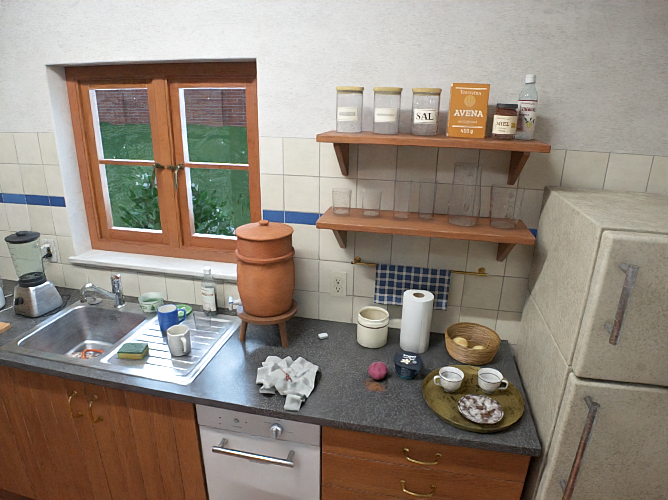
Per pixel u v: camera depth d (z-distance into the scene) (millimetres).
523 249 1637
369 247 1762
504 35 1420
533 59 1425
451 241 1685
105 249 2173
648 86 1376
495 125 1367
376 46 1514
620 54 1364
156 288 2047
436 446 1285
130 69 1839
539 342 1420
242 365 1567
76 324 1961
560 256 1286
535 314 1498
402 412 1343
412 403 1384
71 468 1698
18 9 1739
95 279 2109
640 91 1386
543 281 1439
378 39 1505
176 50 1662
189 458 1523
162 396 1422
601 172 1493
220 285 1967
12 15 1753
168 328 1772
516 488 1277
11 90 1870
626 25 1334
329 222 1506
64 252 2097
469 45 1452
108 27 1687
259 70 1624
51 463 1719
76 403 1558
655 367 1029
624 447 1116
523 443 1215
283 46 1578
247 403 1369
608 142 1457
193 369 1531
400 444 1309
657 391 1049
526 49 1420
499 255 1607
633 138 1436
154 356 1607
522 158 1367
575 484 1117
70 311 1926
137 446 1562
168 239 2079
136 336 1743
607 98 1414
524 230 1459
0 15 1764
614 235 958
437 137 1402
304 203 1758
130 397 1485
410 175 1636
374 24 1492
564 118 1463
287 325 1855
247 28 1583
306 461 1421
